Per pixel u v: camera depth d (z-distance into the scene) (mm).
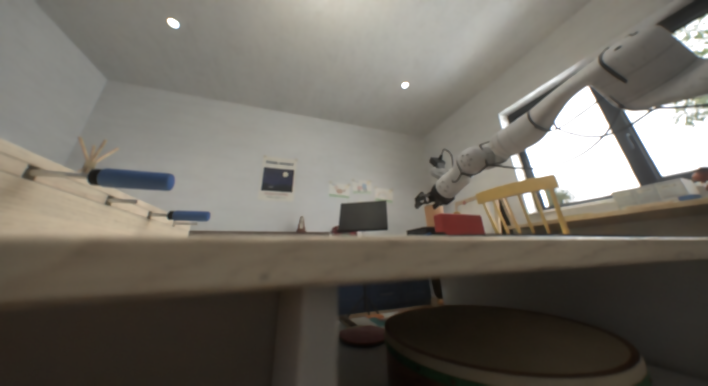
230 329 420
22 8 1690
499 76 2629
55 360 337
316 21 1969
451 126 3320
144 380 361
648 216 1260
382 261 122
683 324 436
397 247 128
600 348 319
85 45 2126
